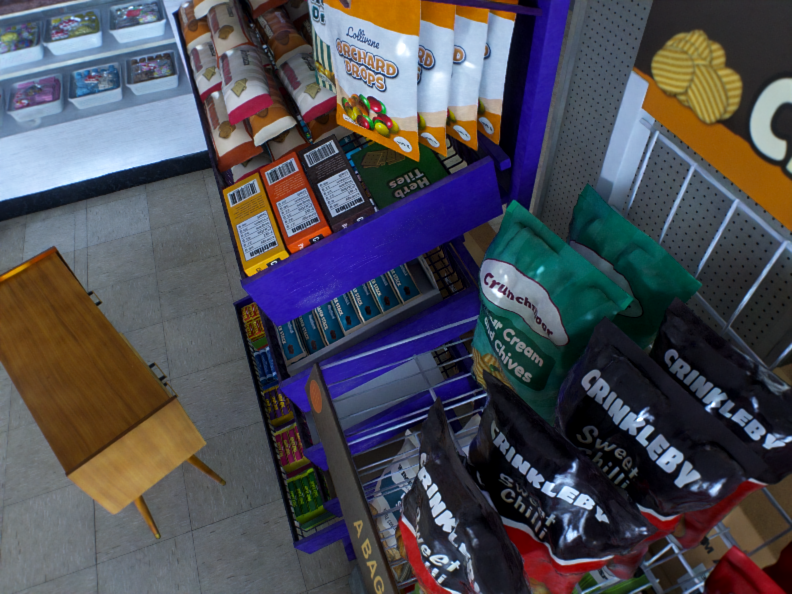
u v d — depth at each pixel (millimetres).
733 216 1286
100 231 2674
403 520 579
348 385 954
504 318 682
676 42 525
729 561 486
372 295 970
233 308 2337
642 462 505
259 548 1713
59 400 1442
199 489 1839
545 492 482
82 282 2461
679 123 553
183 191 2848
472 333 1848
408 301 947
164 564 1688
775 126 454
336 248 707
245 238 725
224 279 2444
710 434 476
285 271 704
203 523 1767
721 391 526
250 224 737
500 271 655
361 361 914
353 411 1208
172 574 1669
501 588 409
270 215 736
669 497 485
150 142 2749
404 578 1071
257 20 1069
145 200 2813
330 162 761
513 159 769
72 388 1465
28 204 2742
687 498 475
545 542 523
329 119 908
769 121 458
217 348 2207
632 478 525
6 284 1717
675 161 1410
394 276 976
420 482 495
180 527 1760
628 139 630
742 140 489
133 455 1420
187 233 2643
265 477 1860
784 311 1226
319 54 771
